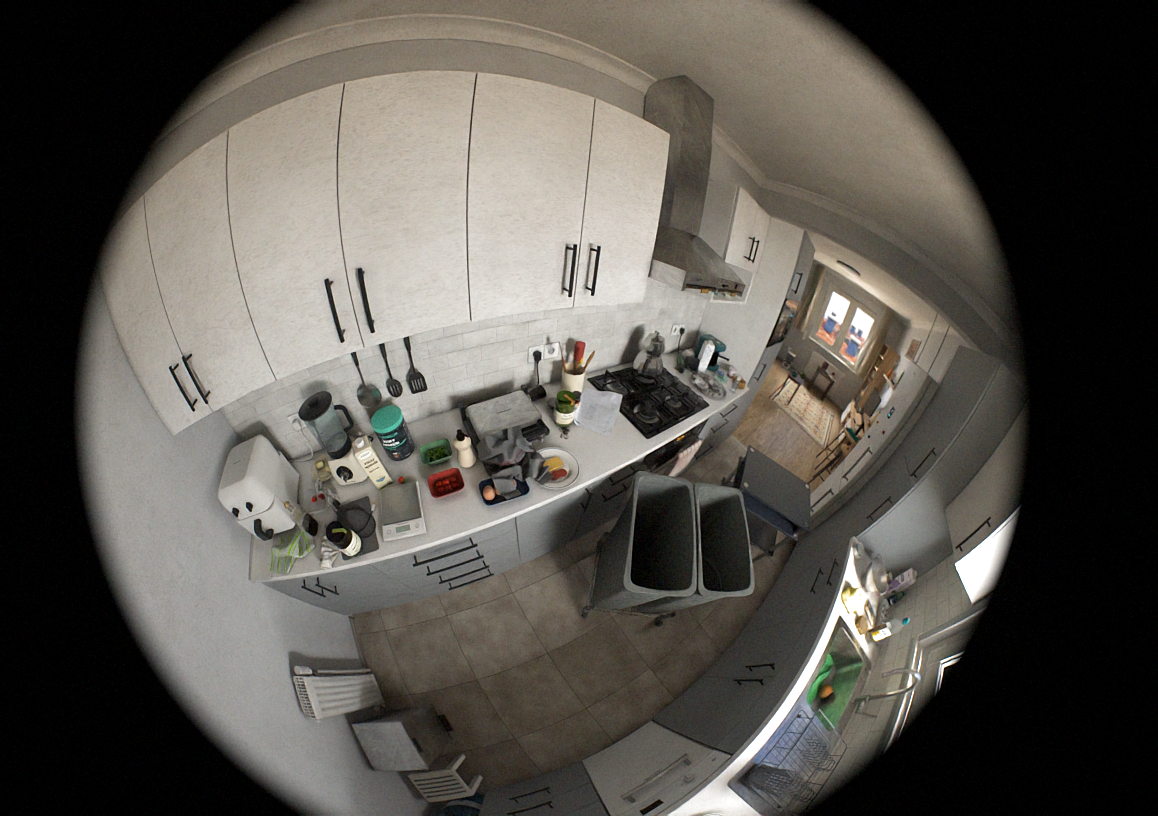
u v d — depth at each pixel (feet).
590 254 2.291
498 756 1.419
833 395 11.094
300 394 2.372
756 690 1.154
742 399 5.623
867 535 1.710
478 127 1.082
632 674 2.940
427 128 0.929
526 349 3.964
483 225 1.678
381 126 0.746
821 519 3.888
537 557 4.636
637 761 0.940
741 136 2.066
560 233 2.014
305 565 1.673
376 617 3.260
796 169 2.021
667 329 5.414
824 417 9.724
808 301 10.849
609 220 2.114
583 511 4.015
